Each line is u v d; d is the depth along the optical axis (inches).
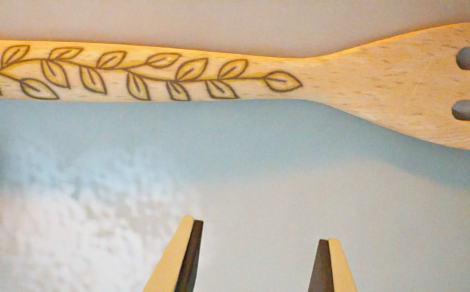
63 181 10.11
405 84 9.96
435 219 10.54
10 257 10.20
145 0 9.88
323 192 10.38
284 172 10.31
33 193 10.08
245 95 9.75
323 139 10.28
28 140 10.01
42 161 10.06
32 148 10.03
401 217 10.50
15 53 9.30
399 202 10.47
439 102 10.04
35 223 10.16
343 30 10.11
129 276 10.34
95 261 10.26
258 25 10.02
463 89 10.05
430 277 10.65
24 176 10.05
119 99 9.61
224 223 10.34
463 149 10.44
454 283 10.68
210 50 10.02
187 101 10.09
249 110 10.16
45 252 10.20
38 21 9.82
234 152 10.22
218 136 10.18
